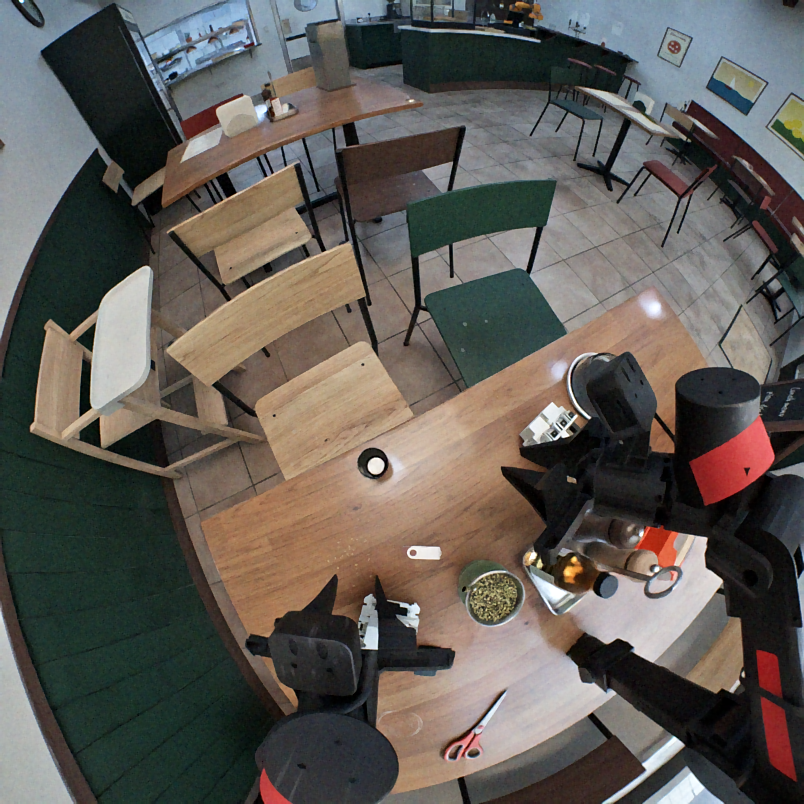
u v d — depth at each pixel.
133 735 0.234
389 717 0.346
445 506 0.477
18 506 0.363
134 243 1.613
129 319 0.660
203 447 1.300
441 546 0.456
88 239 1.044
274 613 0.425
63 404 0.606
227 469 1.261
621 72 2.305
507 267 1.545
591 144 2.122
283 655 0.121
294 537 0.471
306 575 0.448
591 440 0.234
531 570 0.410
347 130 1.273
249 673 0.895
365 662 0.155
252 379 1.402
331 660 0.120
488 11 2.507
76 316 0.898
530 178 1.843
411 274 1.552
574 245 1.597
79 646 0.314
